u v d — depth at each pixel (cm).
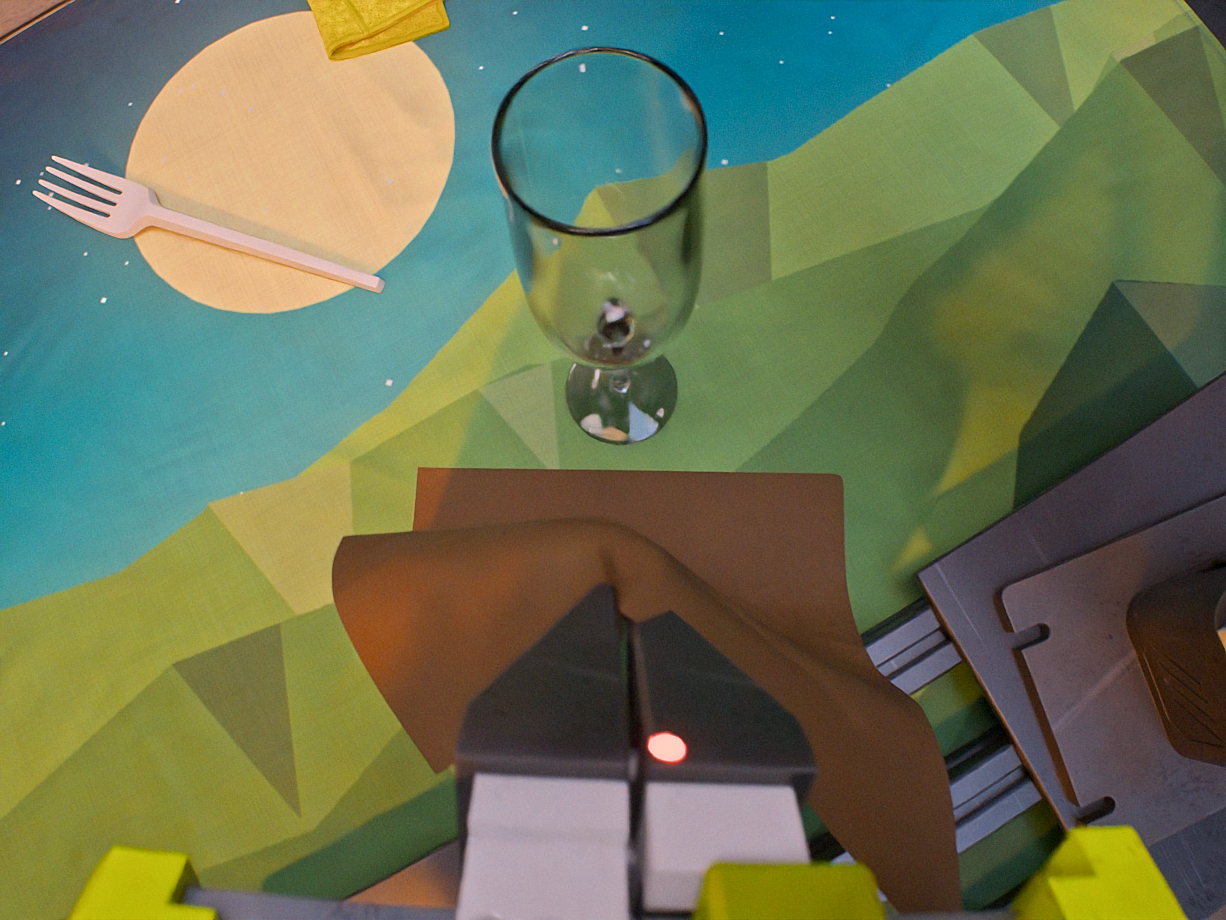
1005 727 31.6
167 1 44.3
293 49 43.2
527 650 13.6
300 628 36.6
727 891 9.1
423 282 40.0
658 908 10.4
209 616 36.8
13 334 40.1
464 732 11.0
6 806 35.1
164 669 36.3
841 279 39.4
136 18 44.2
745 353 38.8
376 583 20.1
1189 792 29.8
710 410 38.2
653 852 10.1
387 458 38.1
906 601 36.2
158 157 42.0
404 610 19.5
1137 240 39.6
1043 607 31.5
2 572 37.5
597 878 10.0
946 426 37.8
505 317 39.5
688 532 37.0
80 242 41.1
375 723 35.6
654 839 10.2
